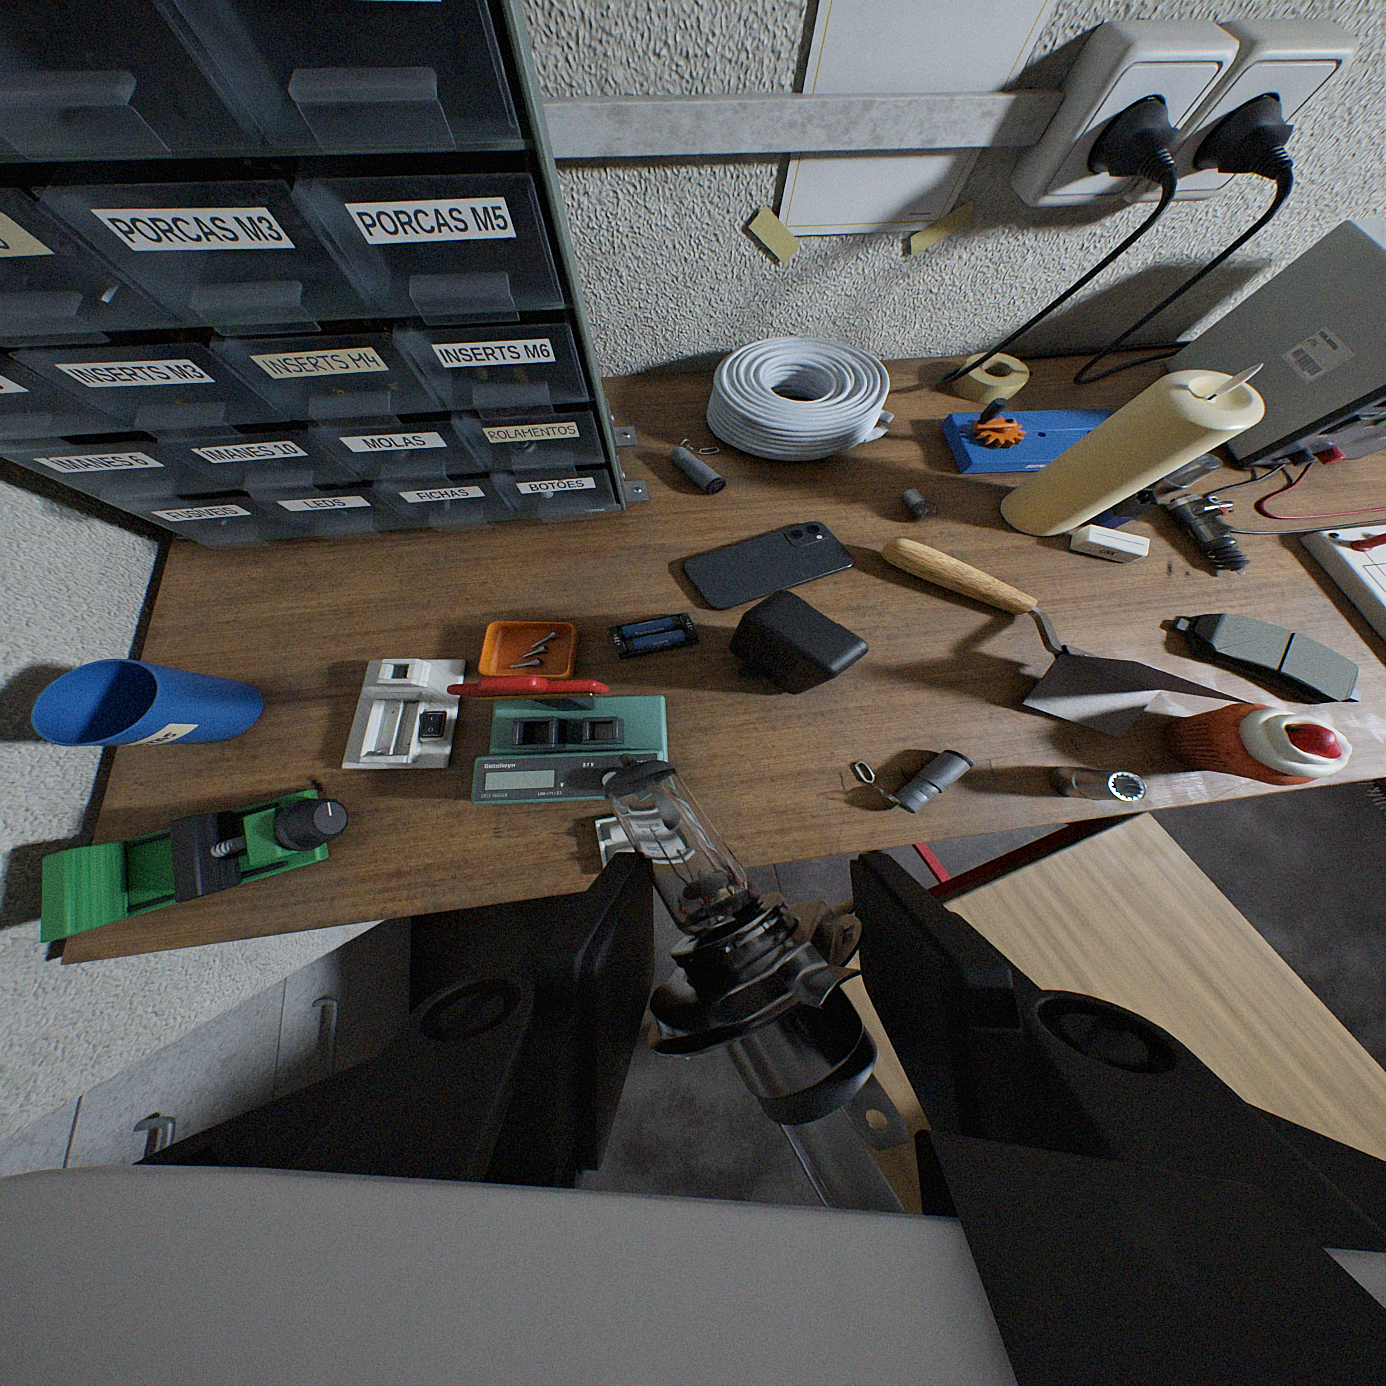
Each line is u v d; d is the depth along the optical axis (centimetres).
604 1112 5.1
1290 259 44.4
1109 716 34.3
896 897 6.6
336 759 32.5
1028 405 48.0
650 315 42.2
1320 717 35.7
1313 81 28.6
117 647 35.2
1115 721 34.3
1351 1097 36.7
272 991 64.8
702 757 33.2
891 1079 36.3
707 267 38.5
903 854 111.8
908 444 45.4
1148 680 32.0
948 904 41.2
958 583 37.0
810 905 8.4
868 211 35.6
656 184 32.5
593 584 38.4
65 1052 28.4
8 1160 39.2
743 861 30.7
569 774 28.4
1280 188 29.0
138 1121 48.0
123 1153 46.4
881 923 6.7
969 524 41.9
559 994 5.0
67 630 32.4
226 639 35.7
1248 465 44.5
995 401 38.9
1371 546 39.3
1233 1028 38.2
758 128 29.3
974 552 40.7
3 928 26.9
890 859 8.0
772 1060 6.2
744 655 34.0
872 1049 6.6
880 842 31.4
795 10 25.5
